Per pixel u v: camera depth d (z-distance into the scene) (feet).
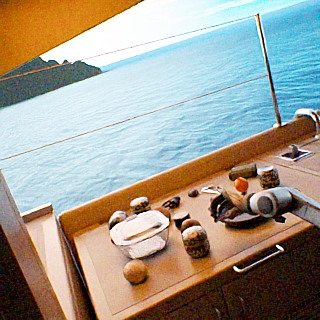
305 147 6.197
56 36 5.192
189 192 5.590
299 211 3.219
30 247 2.060
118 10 5.421
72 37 5.272
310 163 5.491
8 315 1.596
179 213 4.765
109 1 5.356
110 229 4.964
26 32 5.054
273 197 3.131
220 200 3.838
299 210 3.218
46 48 5.174
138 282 3.813
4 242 1.538
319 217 3.073
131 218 4.644
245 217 4.468
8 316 1.596
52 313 1.926
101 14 5.349
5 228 1.587
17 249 1.668
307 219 3.164
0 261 1.546
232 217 3.696
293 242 3.938
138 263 3.854
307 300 4.152
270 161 6.055
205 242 3.915
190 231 3.965
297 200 3.223
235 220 4.475
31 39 5.090
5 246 1.542
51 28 5.153
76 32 5.274
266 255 3.843
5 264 1.555
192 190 5.579
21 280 1.589
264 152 6.551
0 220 1.550
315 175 5.105
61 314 2.226
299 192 3.326
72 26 5.242
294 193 3.287
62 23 5.190
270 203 3.136
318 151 5.861
